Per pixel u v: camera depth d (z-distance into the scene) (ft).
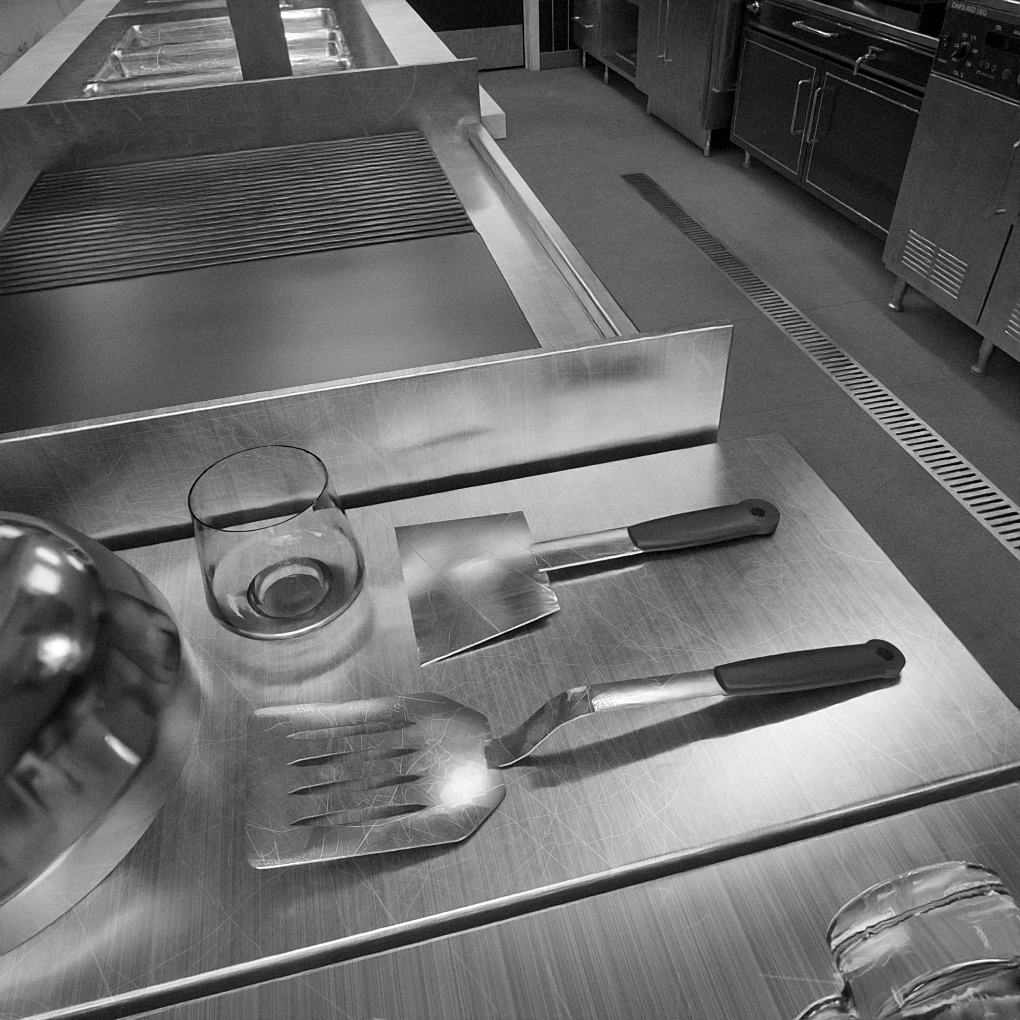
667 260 9.732
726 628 1.510
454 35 16.918
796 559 1.641
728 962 1.071
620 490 1.831
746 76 11.237
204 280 2.790
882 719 1.346
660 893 1.144
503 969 1.076
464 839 1.217
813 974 1.055
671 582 1.606
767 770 1.284
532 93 15.969
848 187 9.486
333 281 2.738
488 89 16.351
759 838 1.208
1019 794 1.233
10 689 1.091
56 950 1.115
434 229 3.077
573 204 11.265
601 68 17.354
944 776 1.262
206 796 1.288
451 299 2.597
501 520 1.735
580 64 17.541
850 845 1.185
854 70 8.644
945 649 1.451
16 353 2.446
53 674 1.132
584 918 1.122
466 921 1.148
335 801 1.215
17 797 1.063
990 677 1.402
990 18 6.416
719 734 1.338
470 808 1.239
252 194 3.468
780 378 7.627
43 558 1.270
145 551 1.739
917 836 1.191
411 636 1.527
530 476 1.886
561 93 15.881
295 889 1.169
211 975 1.086
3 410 2.200
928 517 6.070
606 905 1.134
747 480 1.840
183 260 2.932
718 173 12.007
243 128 3.890
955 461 6.570
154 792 1.250
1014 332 6.793
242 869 1.195
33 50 6.208
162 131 3.816
